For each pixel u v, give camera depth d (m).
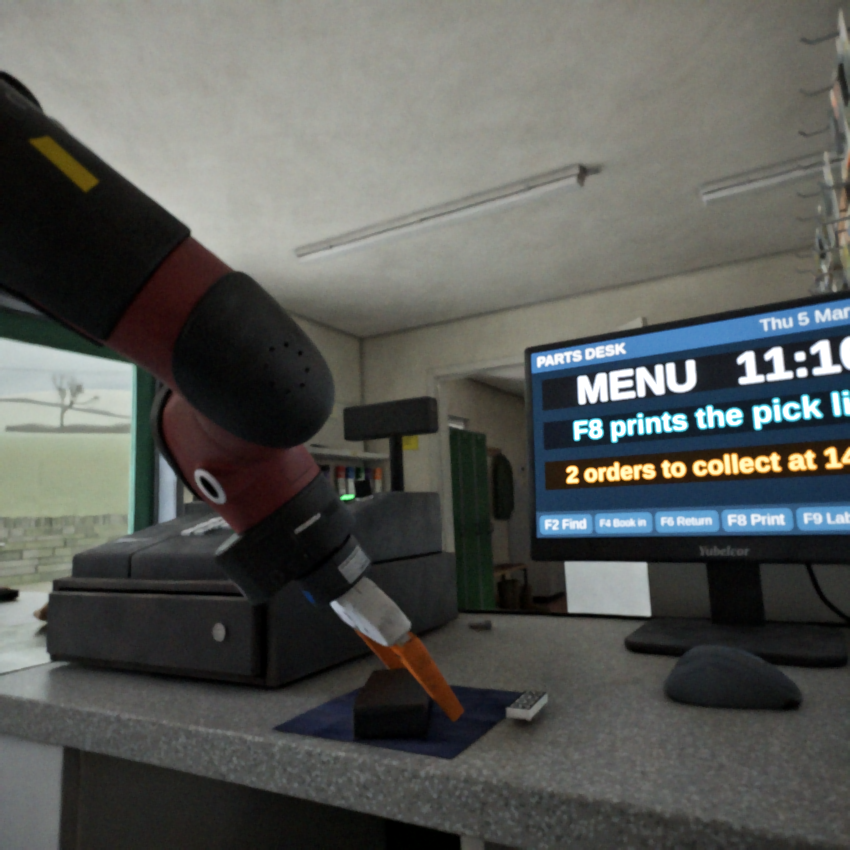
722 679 0.536
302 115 2.290
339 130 2.387
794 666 0.651
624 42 2.001
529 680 0.633
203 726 0.537
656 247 3.610
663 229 3.376
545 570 7.259
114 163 2.551
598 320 4.263
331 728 0.513
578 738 0.472
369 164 2.625
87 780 0.651
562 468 0.891
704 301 3.951
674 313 4.031
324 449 4.178
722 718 0.505
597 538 0.850
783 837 0.331
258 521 0.484
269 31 1.894
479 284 4.078
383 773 0.446
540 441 0.915
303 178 2.713
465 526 5.593
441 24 1.893
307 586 0.511
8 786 0.674
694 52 2.061
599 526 0.851
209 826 0.773
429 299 4.326
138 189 0.351
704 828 0.348
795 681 0.598
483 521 5.930
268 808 0.857
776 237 3.551
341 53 1.993
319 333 4.743
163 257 0.340
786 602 0.874
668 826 0.356
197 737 0.535
